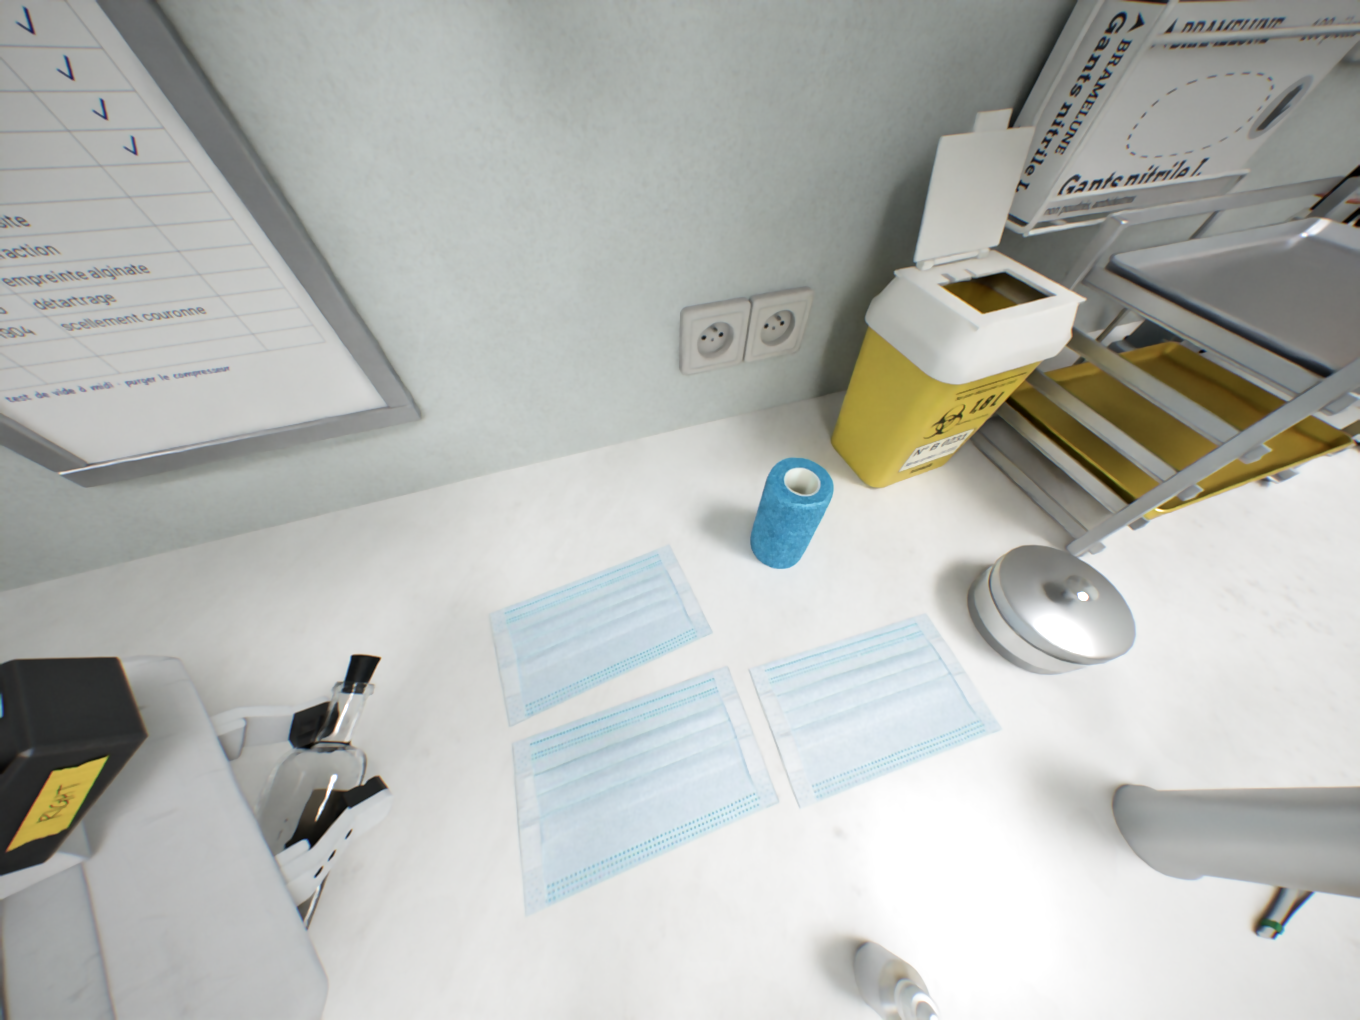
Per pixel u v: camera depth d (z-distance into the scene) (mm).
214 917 148
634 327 386
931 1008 198
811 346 483
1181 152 358
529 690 331
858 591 392
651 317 384
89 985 129
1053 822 294
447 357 347
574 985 242
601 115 264
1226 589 406
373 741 309
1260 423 288
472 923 255
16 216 213
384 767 300
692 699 332
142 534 373
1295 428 456
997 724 328
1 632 349
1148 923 267
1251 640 377
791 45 271
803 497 329
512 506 437
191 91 199
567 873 269
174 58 191
